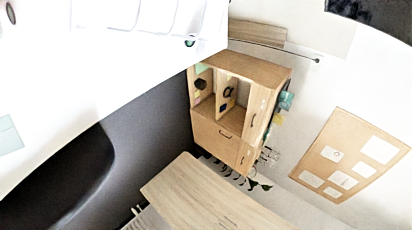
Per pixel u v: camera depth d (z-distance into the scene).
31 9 0.126
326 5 0.490
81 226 1.127
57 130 0.239
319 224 1.527
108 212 1.396
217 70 1.177
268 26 1.006
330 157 1.234
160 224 1.693
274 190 1.994
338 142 1.113
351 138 1.006
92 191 0.270
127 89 0.343
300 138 1.407
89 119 0.293
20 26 0.123
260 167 2.115
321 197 1.562
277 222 1.329
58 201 0.230
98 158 0.292
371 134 0.860
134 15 0.260
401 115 0.634
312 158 1.398
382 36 0.557
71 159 0.283
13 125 0.159
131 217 1.727
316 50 0.923
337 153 1.161
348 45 0.743
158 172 1.861
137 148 1.417
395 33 0.322
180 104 1.654
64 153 0.285
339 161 1.178
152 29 0.305
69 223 0.995
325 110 1.093
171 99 1.515
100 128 0.338
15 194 0.189
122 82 0.325
